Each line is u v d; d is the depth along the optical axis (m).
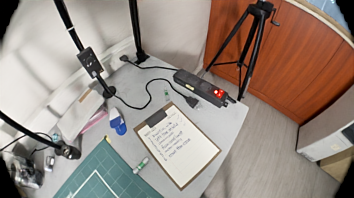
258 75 1.145
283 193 0.693
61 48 0.311
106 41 0.457
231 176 0.863
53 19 0.235
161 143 0.322
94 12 0.343
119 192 0.243
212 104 0.398
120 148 0.316
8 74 0.163
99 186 0.246
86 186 0.241
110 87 0.444
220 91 0.378
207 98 0.394
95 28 0.384
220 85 1.441
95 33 0.396
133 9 0.336
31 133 0.191
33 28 0.190
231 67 1.323
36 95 0.287
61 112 0.360
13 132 0.214
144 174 0.277
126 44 0.485
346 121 0.378
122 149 0.315
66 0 0.234
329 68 0.548
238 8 0.832
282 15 0.629
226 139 0.328
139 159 0.300
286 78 0.930
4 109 0.170
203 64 1.566
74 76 0.375
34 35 0.204
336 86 0.551
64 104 0.361
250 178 0.832
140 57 0.512
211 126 0.353
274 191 0.725
